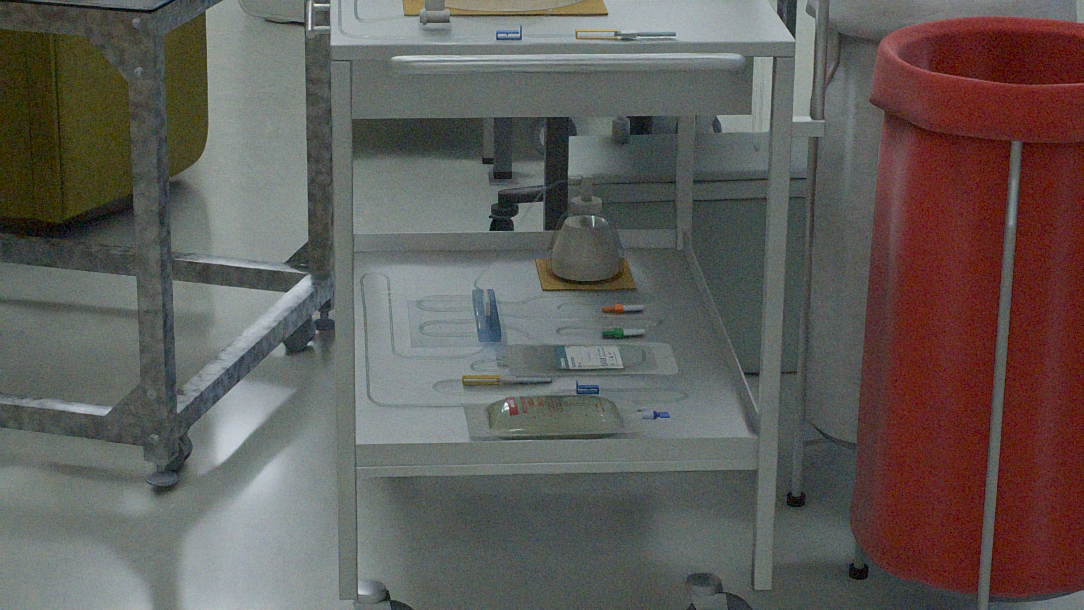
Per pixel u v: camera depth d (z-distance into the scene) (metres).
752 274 4.399
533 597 3.658
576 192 4.306
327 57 4.443
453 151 5.686
